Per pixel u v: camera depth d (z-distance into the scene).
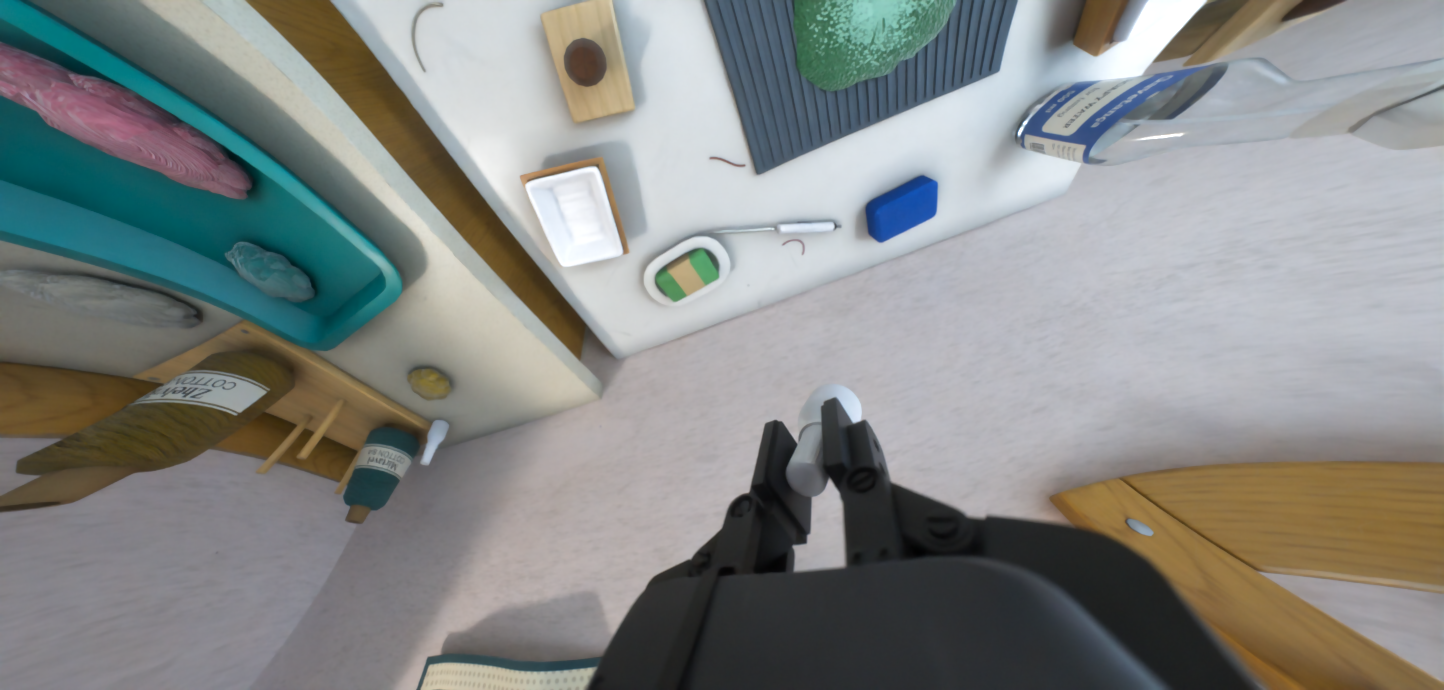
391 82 0.353
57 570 0.335
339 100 0.230
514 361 0.446
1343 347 0.241
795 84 0.310
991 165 0.399
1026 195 0.439
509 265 0.499
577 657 0.284
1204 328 0.270
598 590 0.327
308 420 0.455
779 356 0.463
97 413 0.358
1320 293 0.267
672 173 0.370
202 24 0.179
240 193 0.230
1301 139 0.374
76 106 0.186
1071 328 0.316
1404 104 0.206
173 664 0.361
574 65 0.236
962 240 0.473
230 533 0.404
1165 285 0.306
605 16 0.246
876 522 0.065
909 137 0.365
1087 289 0.337
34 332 0.318
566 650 0.291
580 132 0.326
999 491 0.253
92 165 0.221
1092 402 0.264
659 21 0.267
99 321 0.315
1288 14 0.399
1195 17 0.446
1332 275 0.273
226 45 0.185
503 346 0.423
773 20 0.270
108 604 0.345
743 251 0.458
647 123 0.329
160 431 0.270
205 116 0.184
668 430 0.447
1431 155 0.322
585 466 0.455
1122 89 0.280
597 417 0.514
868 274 0.505
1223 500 0.192
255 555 0.415
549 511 0.422
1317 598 0.180
